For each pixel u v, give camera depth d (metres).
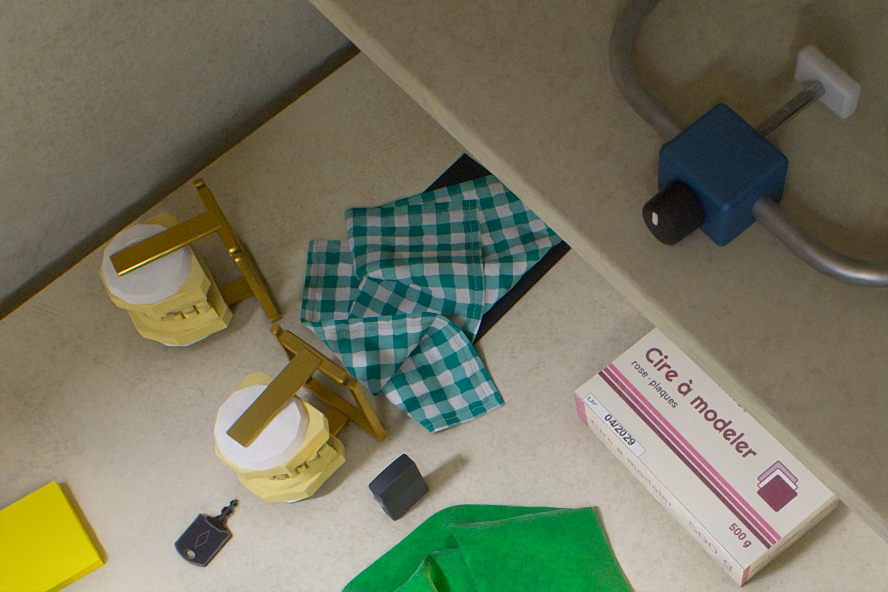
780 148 0.487
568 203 0.482
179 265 0.925
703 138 0.458
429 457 0.971
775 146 0.487
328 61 1.151
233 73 1.081
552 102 0.495
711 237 0.470
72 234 1.085
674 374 0.939
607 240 0.477
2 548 0.945
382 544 0.951
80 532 0.948
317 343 1.001
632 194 0.482
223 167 1.050
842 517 0.951
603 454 0.969
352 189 1.041
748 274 0.471
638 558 0.944
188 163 1.120
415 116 1.061
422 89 0.499
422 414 0.971
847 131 0.489
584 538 0.939
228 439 0.883
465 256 1.002
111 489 0.968
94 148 1.034
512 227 1.025
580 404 0.945
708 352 0.463
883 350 0.461
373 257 0.999
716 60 0.499
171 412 0.986
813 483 0.911
